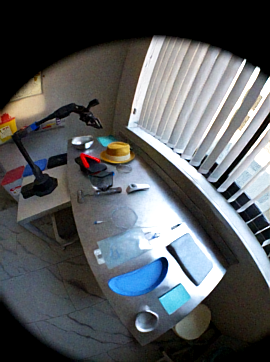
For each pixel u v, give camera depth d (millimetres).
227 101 290
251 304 387
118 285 326
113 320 707
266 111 201
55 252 944
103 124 1208
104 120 1164
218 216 510
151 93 593
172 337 671
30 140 739
